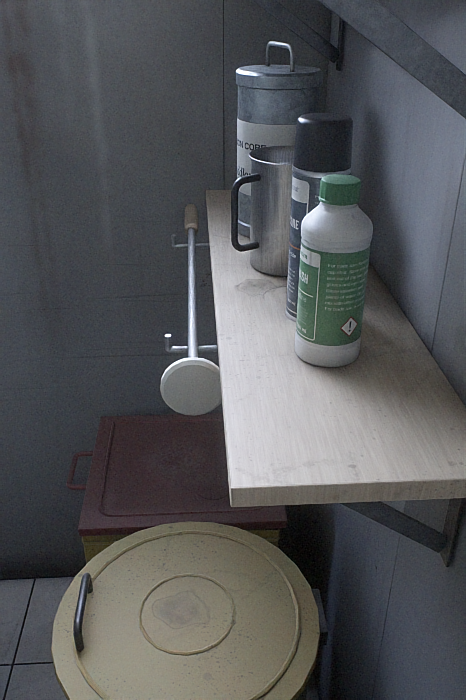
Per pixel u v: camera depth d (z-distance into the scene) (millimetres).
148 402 1607
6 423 1611
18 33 1200
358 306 679
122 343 1523
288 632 942
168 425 1526
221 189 1363
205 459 1417
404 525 676
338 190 626
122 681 874
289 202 870
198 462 1408
